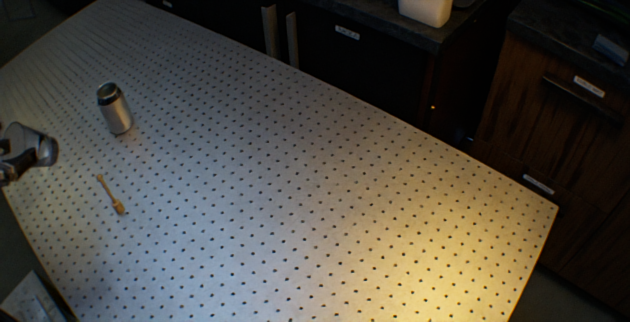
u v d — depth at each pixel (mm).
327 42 1068
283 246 702
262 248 700
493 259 675
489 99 1082
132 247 694
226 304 632
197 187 783
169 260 681
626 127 817
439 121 1208
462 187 776
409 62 933
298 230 723
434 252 689
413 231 717
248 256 690
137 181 792
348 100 933
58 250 680
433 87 979
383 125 882
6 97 1005
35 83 1036
